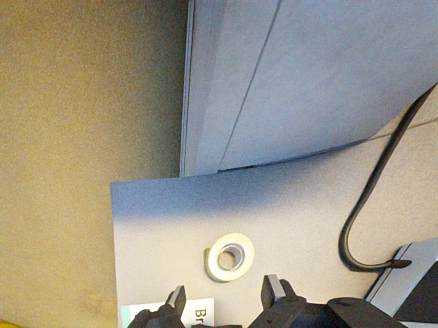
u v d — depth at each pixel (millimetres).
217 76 131
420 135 190
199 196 209
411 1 122
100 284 982
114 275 964
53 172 896
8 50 838
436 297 172
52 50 821
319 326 94
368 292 215
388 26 128
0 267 1019
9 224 966
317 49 128
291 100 149
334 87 147
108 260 951
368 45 132
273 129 166
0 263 1014
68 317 1042
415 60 145
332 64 136
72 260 971
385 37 131
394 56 140
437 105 187
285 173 199
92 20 794
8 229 972
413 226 201
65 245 958
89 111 838
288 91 143
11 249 992
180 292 148
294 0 112
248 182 203
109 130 841
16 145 893
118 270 235
